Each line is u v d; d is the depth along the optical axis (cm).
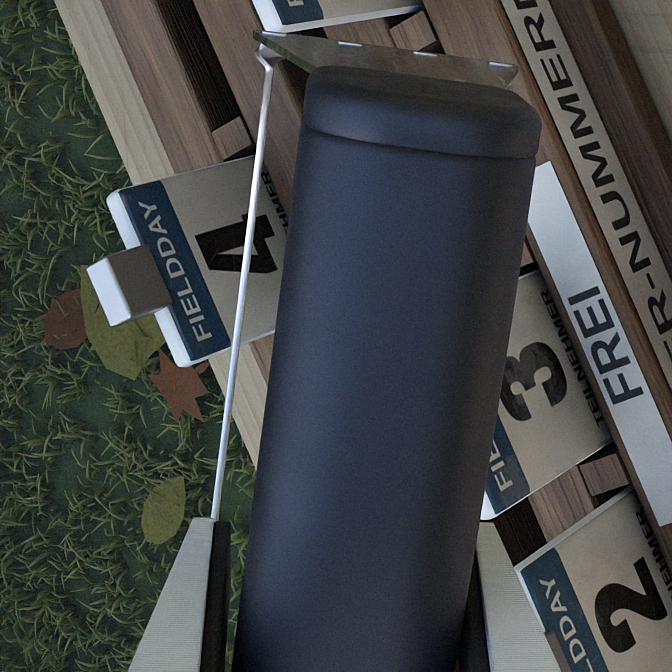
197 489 158.2
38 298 165.7
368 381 17.7
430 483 18.0
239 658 19.0
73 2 52.8
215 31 44.9
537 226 40.8
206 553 20.2
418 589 18.3
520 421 39.0
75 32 53.1
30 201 163.2
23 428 171.4
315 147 17.6
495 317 17.9
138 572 165.1
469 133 17.2
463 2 40.5
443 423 17.8
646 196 42.1
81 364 164.5
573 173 40.1
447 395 17.8
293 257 18.0
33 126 160.6
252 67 44.5
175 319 41.3
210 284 42.5
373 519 18.0
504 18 40.2
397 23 42.2
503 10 40.2
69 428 164.7
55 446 168.2
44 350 164.8
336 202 17.4
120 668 170.1
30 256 161.0
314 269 17.7
